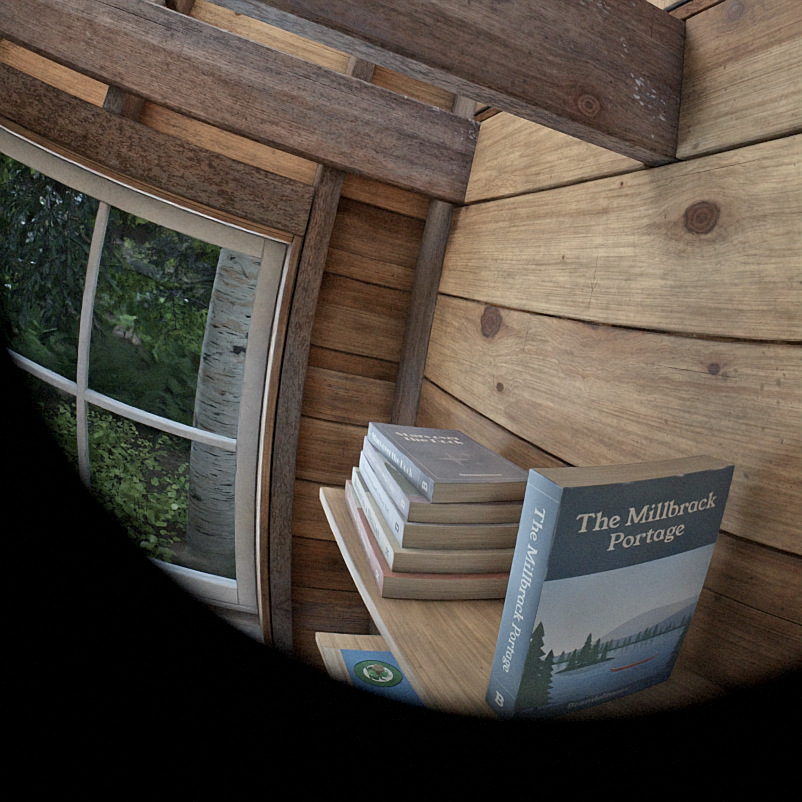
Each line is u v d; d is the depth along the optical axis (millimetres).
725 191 443
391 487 422
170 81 701
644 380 445
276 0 342
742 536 289
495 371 671
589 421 484
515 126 861
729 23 504
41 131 570
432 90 1174
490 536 397
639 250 514
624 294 510
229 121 751
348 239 1006
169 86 699
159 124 827
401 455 453
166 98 693
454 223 960
